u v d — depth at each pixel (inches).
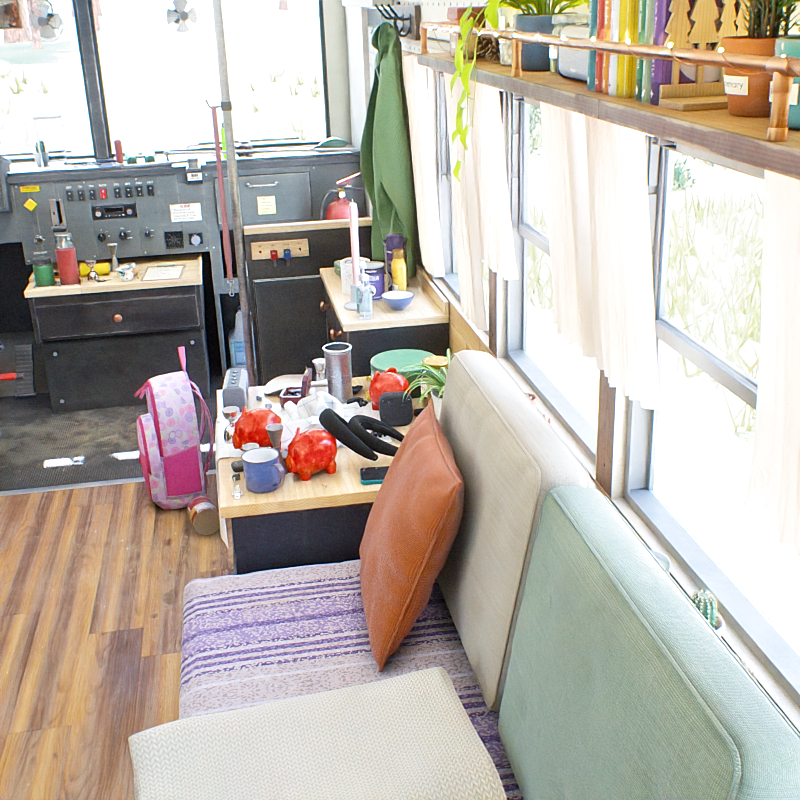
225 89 134.40
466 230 99.66
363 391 114.95
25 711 102.06
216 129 136.18
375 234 137.18
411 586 74.48
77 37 181.44
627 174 57.15
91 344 174.60
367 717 67.28
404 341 120.50
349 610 84.05
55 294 167.82
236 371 113.74
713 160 54.49
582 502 60.44
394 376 107.09
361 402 110.64
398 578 74.91
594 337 67.26
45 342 173.44
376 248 137.85
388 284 128.49
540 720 59.15
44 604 120.21
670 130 40.34
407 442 83.57
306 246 143.35
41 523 139.08
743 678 44.99
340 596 86.12
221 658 78.69
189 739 65.57
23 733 98.98
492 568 70.10
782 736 41.34
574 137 65.12
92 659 109.77
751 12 38.32
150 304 171.63
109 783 92.21
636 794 47.19
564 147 67.04
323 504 91.62
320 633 81.19
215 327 197.95
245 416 99.23
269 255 142.92
